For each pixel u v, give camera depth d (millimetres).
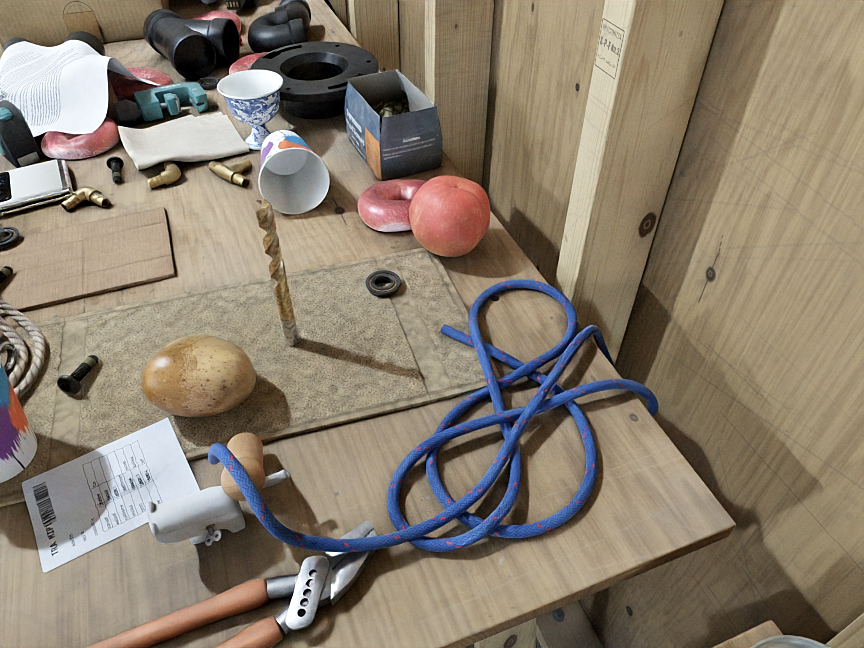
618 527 456
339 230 708
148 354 570
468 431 499
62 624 408
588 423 521
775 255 524
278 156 772
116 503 469
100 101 836
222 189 767
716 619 737
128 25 1084
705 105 554
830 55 434
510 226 1002
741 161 533
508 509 451
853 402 488
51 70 889
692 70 538
